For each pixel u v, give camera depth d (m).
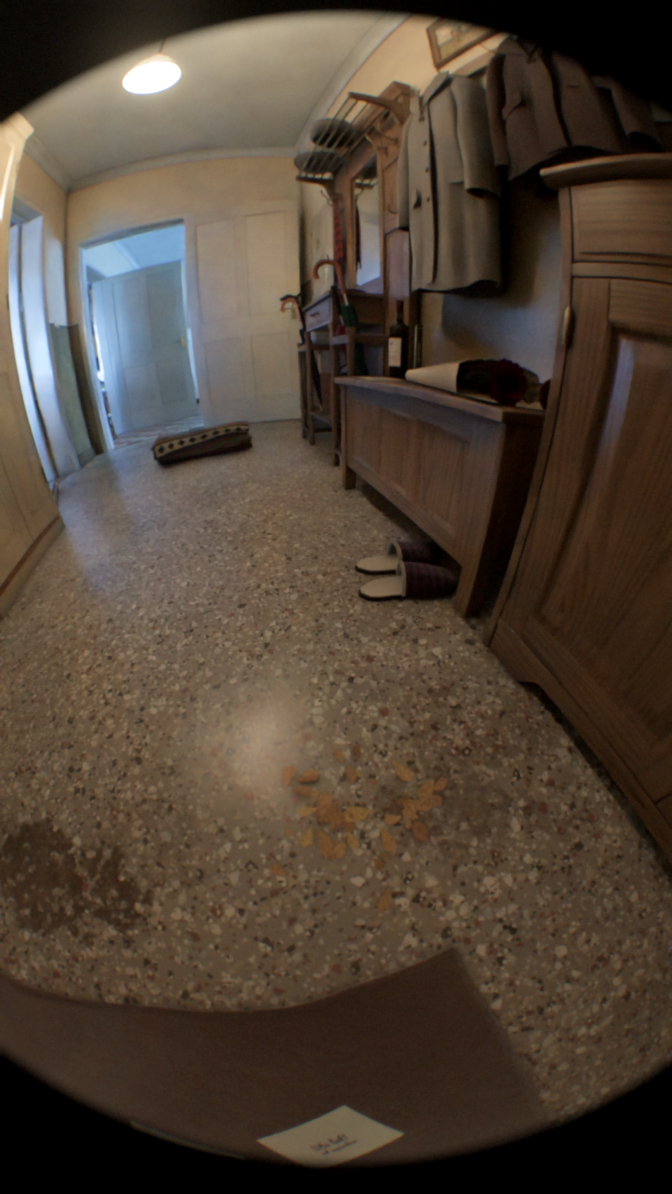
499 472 0.524
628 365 0.243
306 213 1.701
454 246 0.588
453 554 0.733
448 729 0.523
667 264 0.124
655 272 0.144
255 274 1.967
